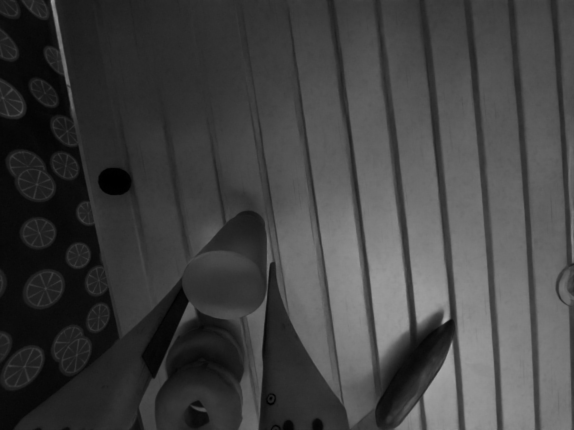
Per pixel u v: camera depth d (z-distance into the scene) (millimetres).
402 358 317
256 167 294
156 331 128
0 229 198
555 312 315
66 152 272
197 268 153
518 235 306
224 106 288
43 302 223
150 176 294
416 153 296
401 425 324
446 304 312
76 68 282
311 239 302
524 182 306
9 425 183
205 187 295
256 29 282
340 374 317
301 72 286
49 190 245
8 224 204
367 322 312
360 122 292
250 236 184
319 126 292
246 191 297
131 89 285
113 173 278
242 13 281
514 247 307
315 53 285
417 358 293
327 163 295
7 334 192
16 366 194
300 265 305
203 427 249
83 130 288
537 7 284
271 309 140
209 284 157
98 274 291
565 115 295
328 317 323
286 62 285
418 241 304
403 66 287
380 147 295
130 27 280
